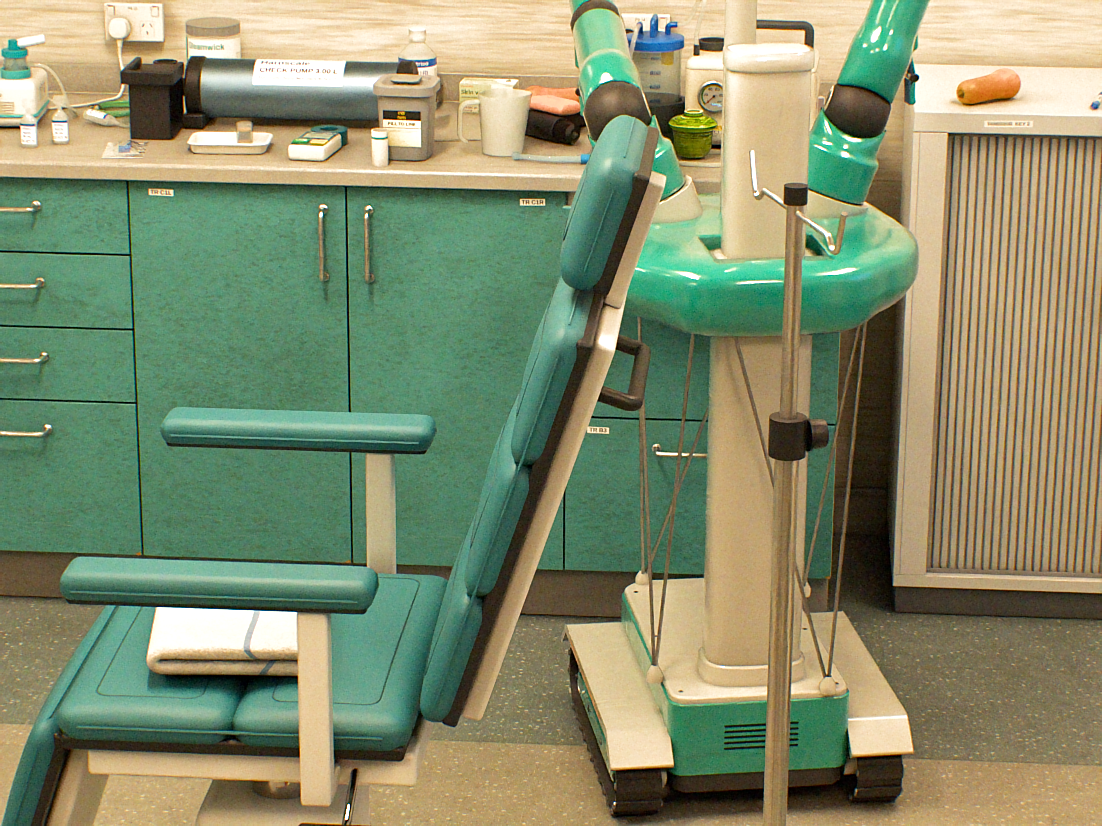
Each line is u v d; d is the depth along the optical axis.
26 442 5.551
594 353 3.734
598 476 5.488
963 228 5.446
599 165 3.727
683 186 4.776
